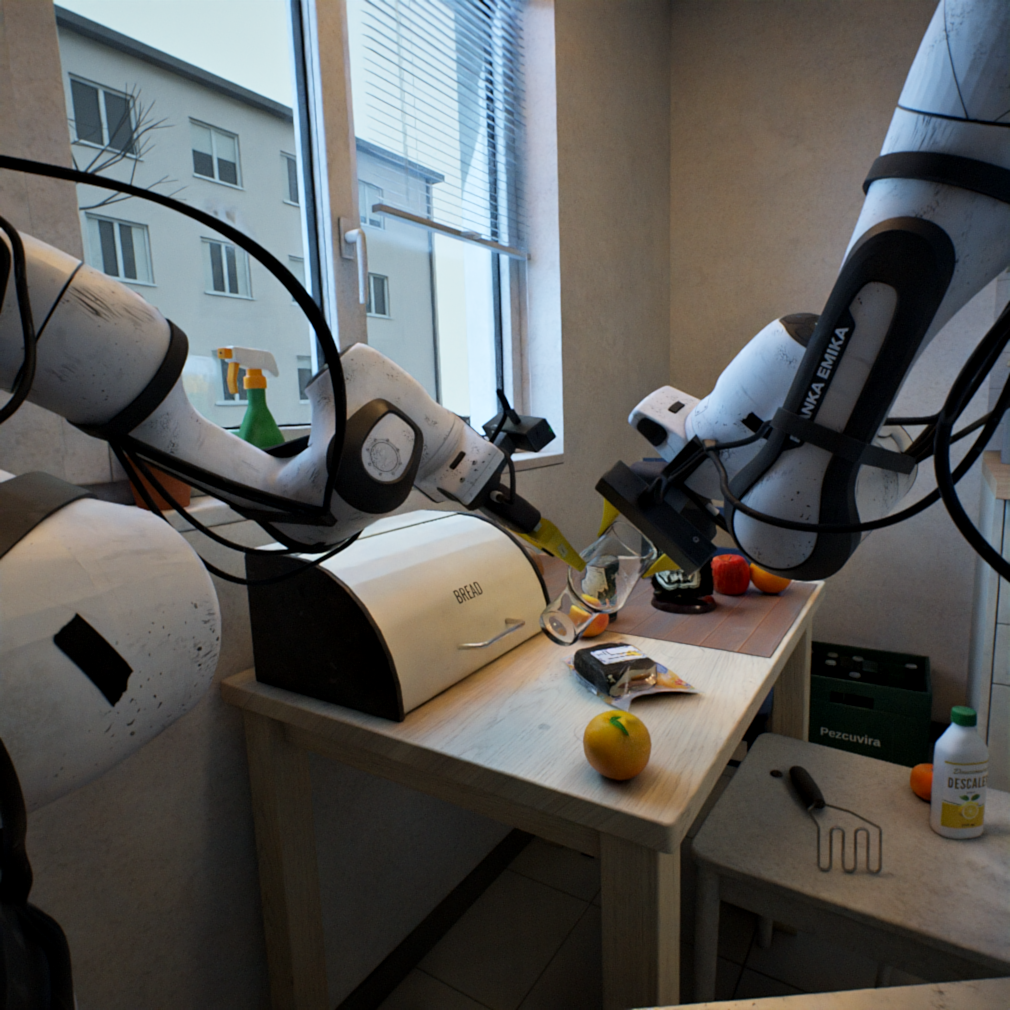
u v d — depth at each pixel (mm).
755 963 1309
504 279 1727
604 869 638
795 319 526
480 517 1127
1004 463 1763
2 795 190
